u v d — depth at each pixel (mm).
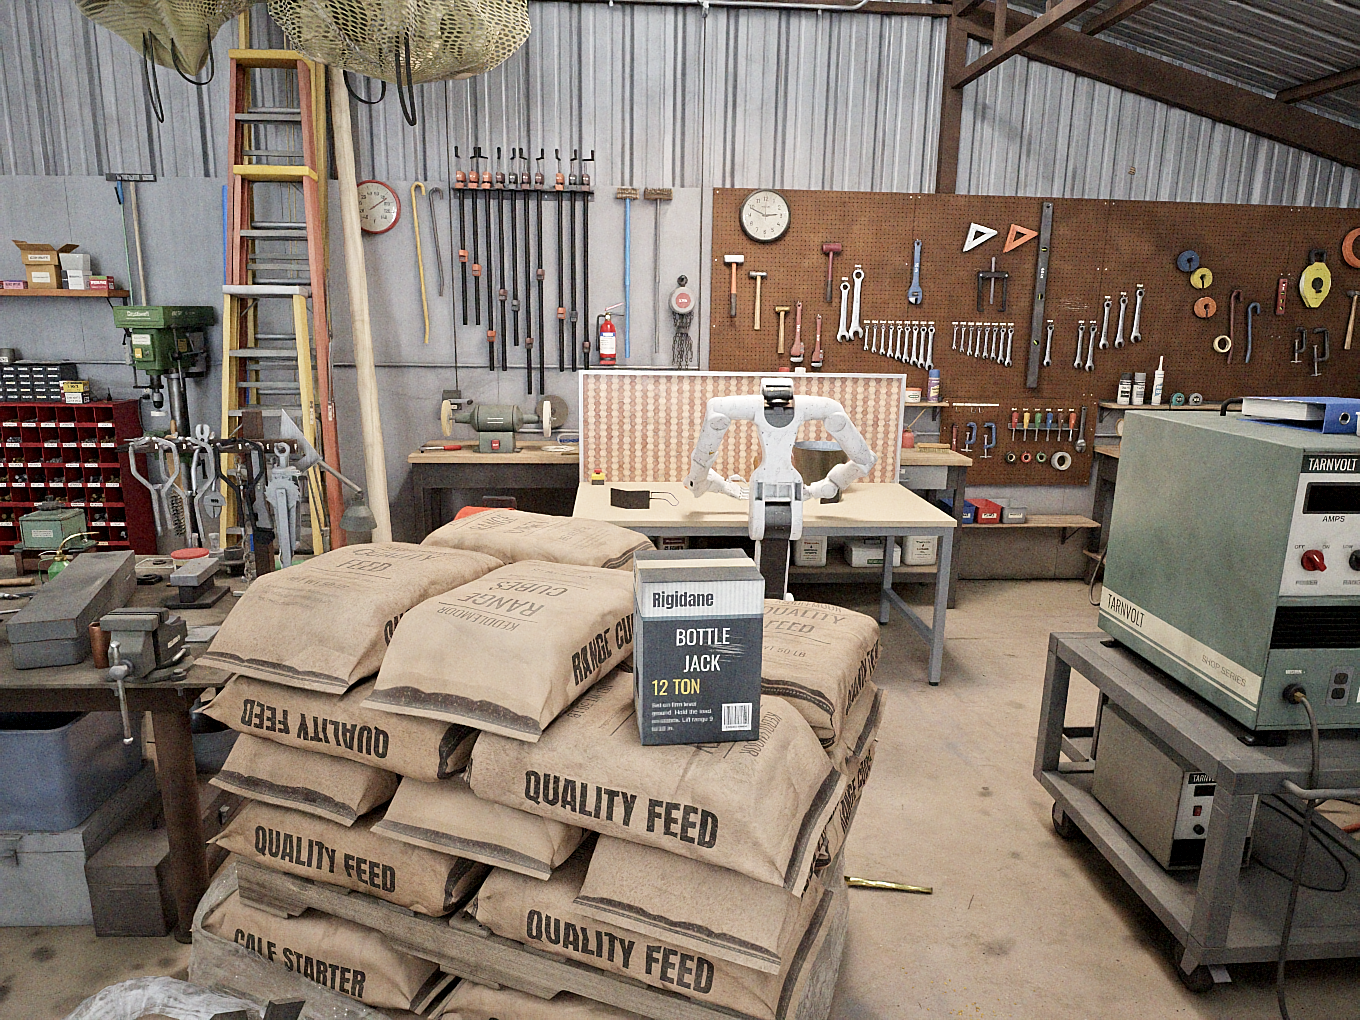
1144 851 2612
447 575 2023
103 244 5121
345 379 5383
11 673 2276
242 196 4639
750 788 1471
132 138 5095
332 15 3052
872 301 5453
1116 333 5594
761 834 1442
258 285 4481
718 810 1456
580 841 1739
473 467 4985
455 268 5279
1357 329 5688
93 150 5095
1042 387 5642
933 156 5404
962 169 5430
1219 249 5515
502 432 5057
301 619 1802
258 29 5020
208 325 5159
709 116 5270
